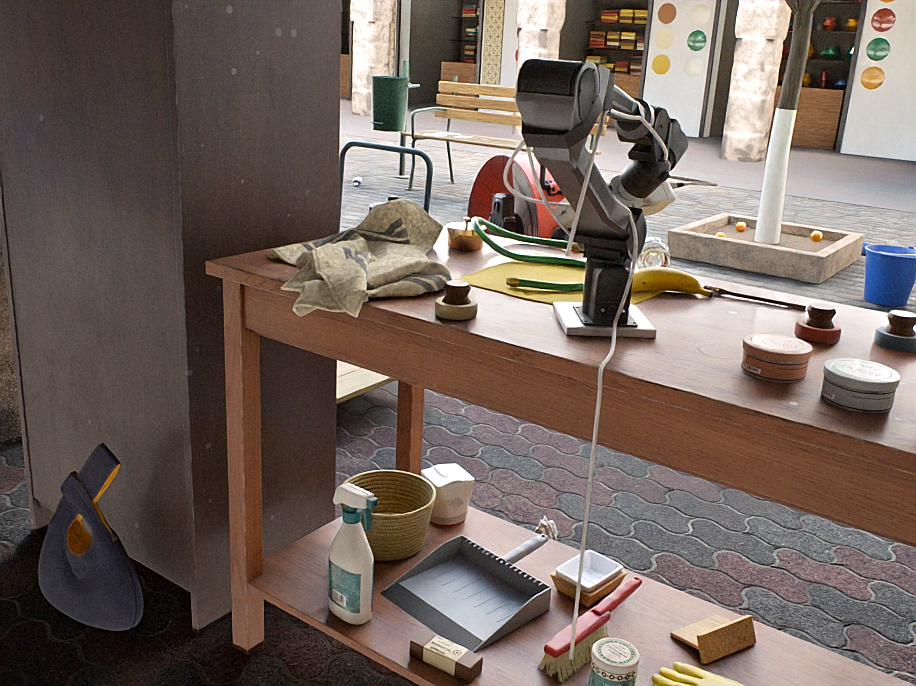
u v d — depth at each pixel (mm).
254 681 1732
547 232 3521
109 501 1950
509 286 1511
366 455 2688
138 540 1914
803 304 1506
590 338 1269
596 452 2793
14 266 1968
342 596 1634
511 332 1276
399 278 1450
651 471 2689
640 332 1281
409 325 1328
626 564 2197
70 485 1795
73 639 1825
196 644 1827
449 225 1767
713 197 7896
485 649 1596
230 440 1677
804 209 7550
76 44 1661
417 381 1381
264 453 1890
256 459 1695
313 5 1724
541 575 1828
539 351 1205
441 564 1840
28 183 1861
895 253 4801
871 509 1018
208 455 1764
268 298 1540
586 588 1714
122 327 1775
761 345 1149
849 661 1618
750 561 2242
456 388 1338
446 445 2784
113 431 1878
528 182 3796
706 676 1534
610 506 2468
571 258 1675
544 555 1900
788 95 5289
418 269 1459
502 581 1795
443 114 7588
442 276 1458
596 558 1821
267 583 1751
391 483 1973
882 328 1323
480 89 7368
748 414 1050
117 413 1854
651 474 2670
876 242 6317
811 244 5594
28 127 1816
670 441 1149
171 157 1571
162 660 1776
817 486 1049
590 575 1796
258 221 1734
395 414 2992
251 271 1521
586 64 1046
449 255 1711
